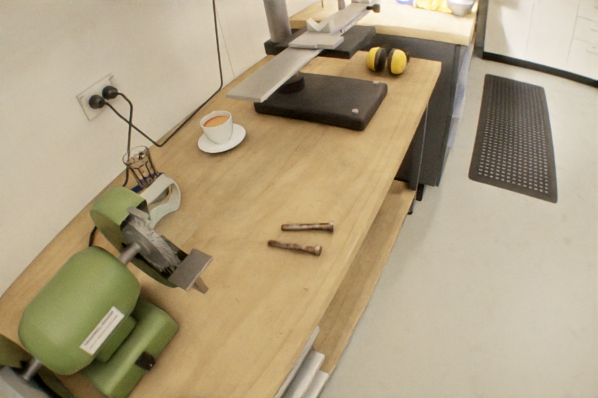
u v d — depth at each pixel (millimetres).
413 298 1314
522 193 1581
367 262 1276
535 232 1402
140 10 775
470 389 999
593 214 1382
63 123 699
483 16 2733
